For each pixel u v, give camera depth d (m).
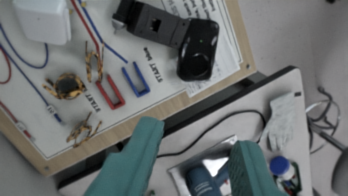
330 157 2.268
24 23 0.355
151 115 0.554
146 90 0.513
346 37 1.686
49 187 0.585
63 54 0.448
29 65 0.435
